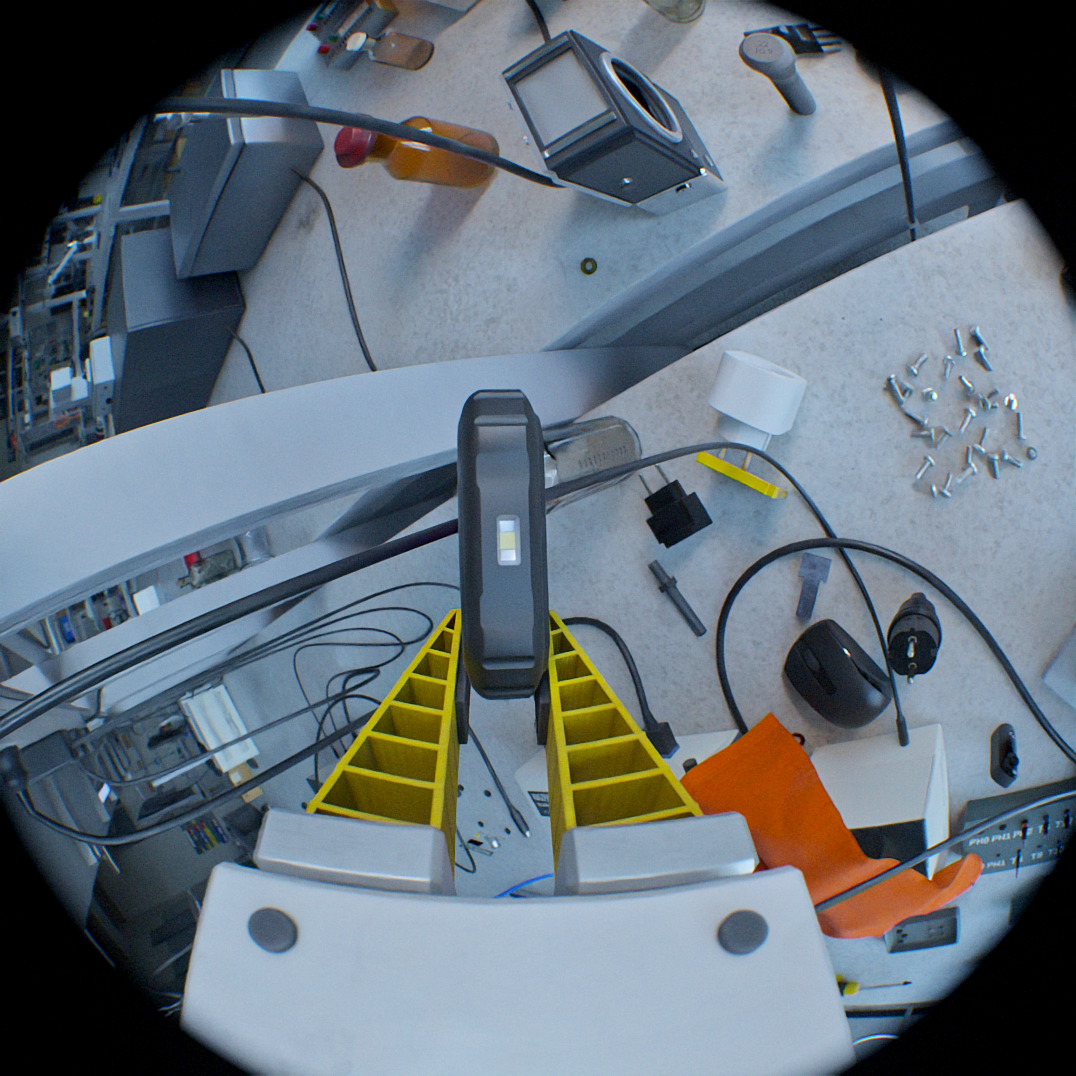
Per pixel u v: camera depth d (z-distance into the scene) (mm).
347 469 315
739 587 424
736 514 415
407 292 556
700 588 457
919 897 260
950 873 263
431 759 94
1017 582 274
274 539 1002
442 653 119
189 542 264
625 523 484
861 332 303
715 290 580
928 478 306
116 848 5529
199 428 254
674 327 632
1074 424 211
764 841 341
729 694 464
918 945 375
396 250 545
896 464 319
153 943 4022
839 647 365
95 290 2609
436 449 365
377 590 791
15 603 158
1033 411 233
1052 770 265
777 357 351
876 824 283
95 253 2600
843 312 306
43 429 4112
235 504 261
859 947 442
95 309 2758
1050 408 222
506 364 438
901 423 307
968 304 241
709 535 436
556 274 438
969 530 294
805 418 354
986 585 293
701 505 422
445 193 475
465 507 101
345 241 595
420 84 432
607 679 560
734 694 468
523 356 455
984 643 303
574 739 107
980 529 288
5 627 167
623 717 103
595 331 507
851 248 489
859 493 345
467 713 118
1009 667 284
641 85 251
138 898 5116
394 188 514
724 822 74
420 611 688
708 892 54
